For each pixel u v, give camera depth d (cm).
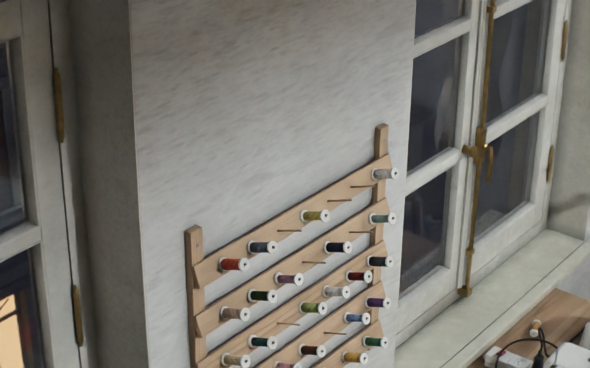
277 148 214.6
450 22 284.1
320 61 217.2
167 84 185.2
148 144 185.9
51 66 182.7
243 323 222.8
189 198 198.4
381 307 251.2
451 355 307.1
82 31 182.1
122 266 197.4
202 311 208.2
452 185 310.7
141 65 179.1
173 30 182.5
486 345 312.9
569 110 349.6
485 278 342.4
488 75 298.8
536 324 323.7
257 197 214.2
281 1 202.3
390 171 235.2
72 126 190.5
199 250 202.3
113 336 207.0
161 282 199.0
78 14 181.3
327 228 236.8
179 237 199.3
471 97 301.2
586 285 377.5
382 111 240.4
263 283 219.6
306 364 246.6
